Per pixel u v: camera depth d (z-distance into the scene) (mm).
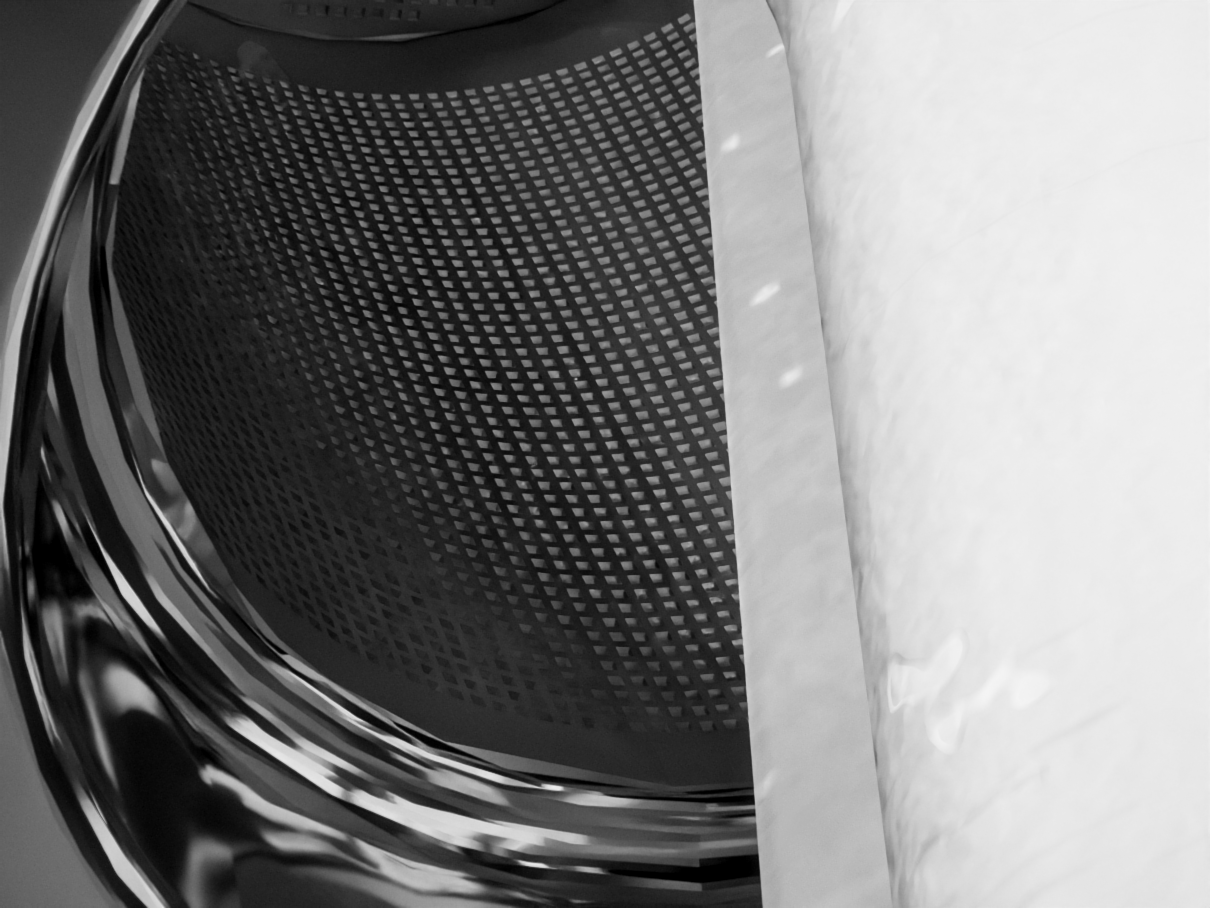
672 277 173
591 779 138
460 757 135
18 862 111
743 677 147
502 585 149
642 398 164
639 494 158
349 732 133
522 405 163
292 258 167
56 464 121
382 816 134
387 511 150
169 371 142
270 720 131
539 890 137
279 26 191
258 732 130
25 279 99
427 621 143
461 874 135
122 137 116
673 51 189
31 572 106
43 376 102
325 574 141
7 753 109
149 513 124
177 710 127
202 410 143
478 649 144
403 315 167
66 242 100
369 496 150
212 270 160
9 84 96
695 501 158
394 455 155
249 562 133
